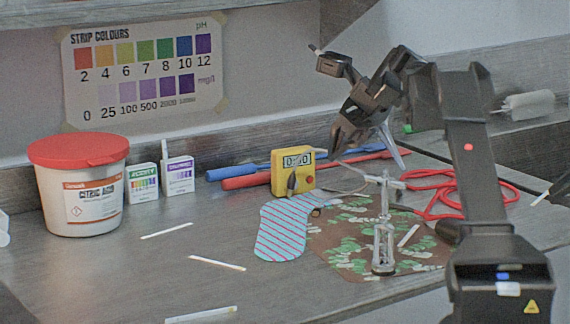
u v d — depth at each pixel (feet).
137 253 4.775
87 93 5.418
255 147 6.046
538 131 6.940
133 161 5.610
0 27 4.278
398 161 5.999
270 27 5.977
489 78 3.856
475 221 3.303
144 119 5.649
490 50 6.927
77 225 4.931
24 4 4.613
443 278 4.478
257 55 5.977
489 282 3.140
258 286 4.400
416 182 5.759
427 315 3.937
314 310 4.167
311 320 4.102
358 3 5.779
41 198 5.016
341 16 5.943
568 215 5.226
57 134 5.402
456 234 4.742
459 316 3.143
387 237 4.928
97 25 5.369
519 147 6.871
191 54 5.708
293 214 5.210
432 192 5.589
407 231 5.004
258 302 4.245
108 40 5.406
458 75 3.770
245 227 5.091
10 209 5.282
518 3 7.068
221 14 5.748
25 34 5.166
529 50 7.139
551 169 7.099
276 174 5.467
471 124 3.605
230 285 4.413
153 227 5.103
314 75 6.249
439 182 5.756
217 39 5.777
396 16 6.491
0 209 5.252
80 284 4.441
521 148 6.884
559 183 4.709
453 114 3.637
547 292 3.116
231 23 5.822
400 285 4.400
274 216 5.186
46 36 5.230
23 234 5.029
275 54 6.047
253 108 6.059
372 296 4.294
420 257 4.685
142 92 5.598
